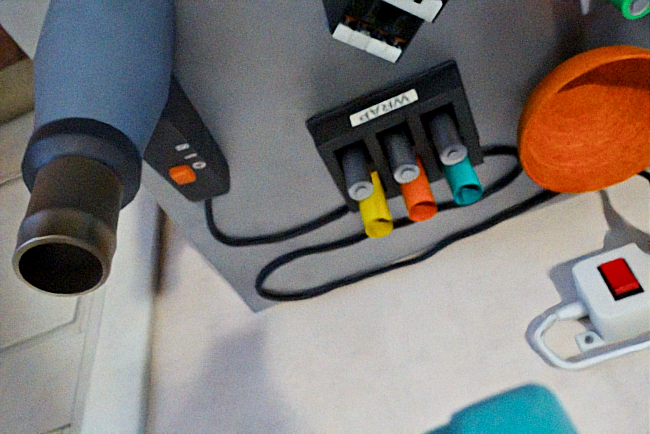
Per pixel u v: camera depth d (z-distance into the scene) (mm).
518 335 537
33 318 982
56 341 921
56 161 267
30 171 276
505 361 527
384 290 619
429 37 452
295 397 581
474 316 564
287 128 490
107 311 731
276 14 426
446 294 589
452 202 569
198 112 470
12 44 1345
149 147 400
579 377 496
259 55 445
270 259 590
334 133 470
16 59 1369
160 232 803
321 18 432
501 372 522
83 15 318
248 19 426
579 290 511
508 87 491
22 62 1375
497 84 488
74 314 954
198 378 639
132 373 655
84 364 866
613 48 431
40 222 242
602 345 502
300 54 448
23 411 854
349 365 581
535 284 561
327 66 457
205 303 702
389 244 597
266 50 443
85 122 276
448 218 583
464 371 535
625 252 503
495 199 573
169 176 441
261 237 569
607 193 593
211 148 465
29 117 1430
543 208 609
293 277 612
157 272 758
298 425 562
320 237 578
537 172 494
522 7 446
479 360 536
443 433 50
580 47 475
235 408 599
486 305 566
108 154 275
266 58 447
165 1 379
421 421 522
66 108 281
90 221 249
